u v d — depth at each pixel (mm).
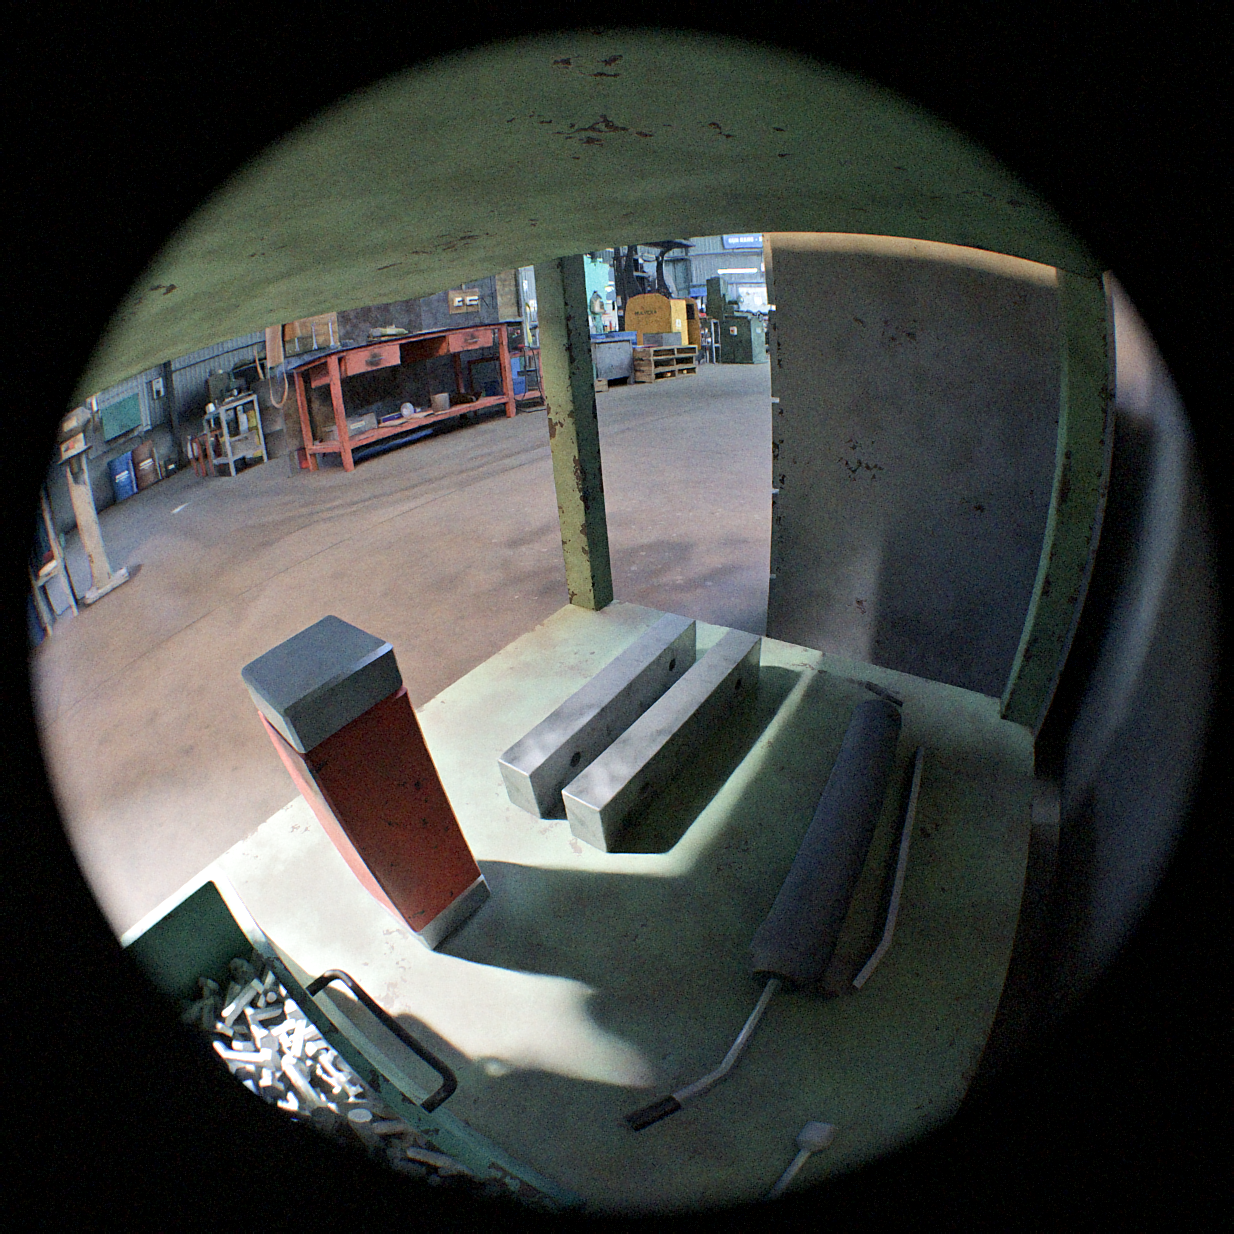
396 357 3067
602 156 141
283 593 1468
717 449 2523
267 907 374
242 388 8300
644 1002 321
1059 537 413
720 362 8688
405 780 315
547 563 1460
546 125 106
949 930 326
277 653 288
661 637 639
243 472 4322
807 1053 264
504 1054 281
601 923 387
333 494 2549
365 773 288
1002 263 411
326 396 3358
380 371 3682
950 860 387
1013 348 463
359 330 3385
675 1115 234
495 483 2262
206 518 2750
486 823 486
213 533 2339
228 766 794
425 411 3868
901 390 583
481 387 4598
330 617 324
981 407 528
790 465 723
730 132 115
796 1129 209
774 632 864
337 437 3237
